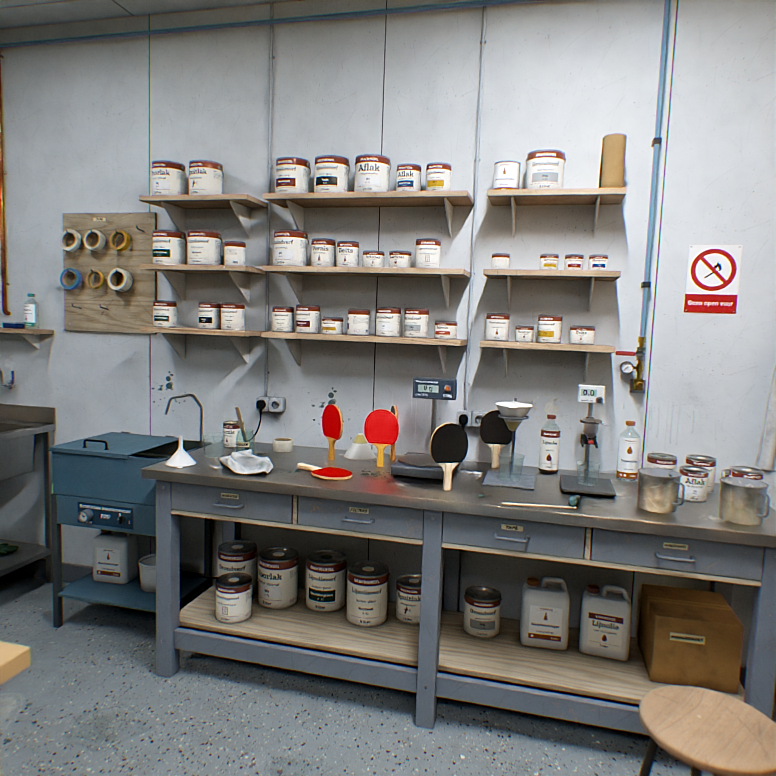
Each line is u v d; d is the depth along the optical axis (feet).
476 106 9.207
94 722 7.791
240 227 10.303
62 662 9.091
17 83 11.123
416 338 9.005
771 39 8.209
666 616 7.713
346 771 7.100
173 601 8.751
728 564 6.855
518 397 9.423
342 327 9.563
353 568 9.176
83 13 10.384
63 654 9.302
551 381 9.283
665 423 8.942
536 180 8.521
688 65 8.475
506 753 7.491
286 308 9.658
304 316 9.546
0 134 11.166
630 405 9.037
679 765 7.389
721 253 8.566
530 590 8.547
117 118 10.690
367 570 9.107
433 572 7.695
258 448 10.012
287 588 9.432
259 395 10.482
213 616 9.108
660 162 8.663
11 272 11.507
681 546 6.958
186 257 10.595
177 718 7.925
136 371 11.031
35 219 11.277
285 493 7.955
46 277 11.327
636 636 9.300
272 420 10.463
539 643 8.523
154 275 10.709
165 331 9.963
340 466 8.984
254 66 10.002
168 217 10.614
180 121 10.404
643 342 8.757
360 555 10.281
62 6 10.171
